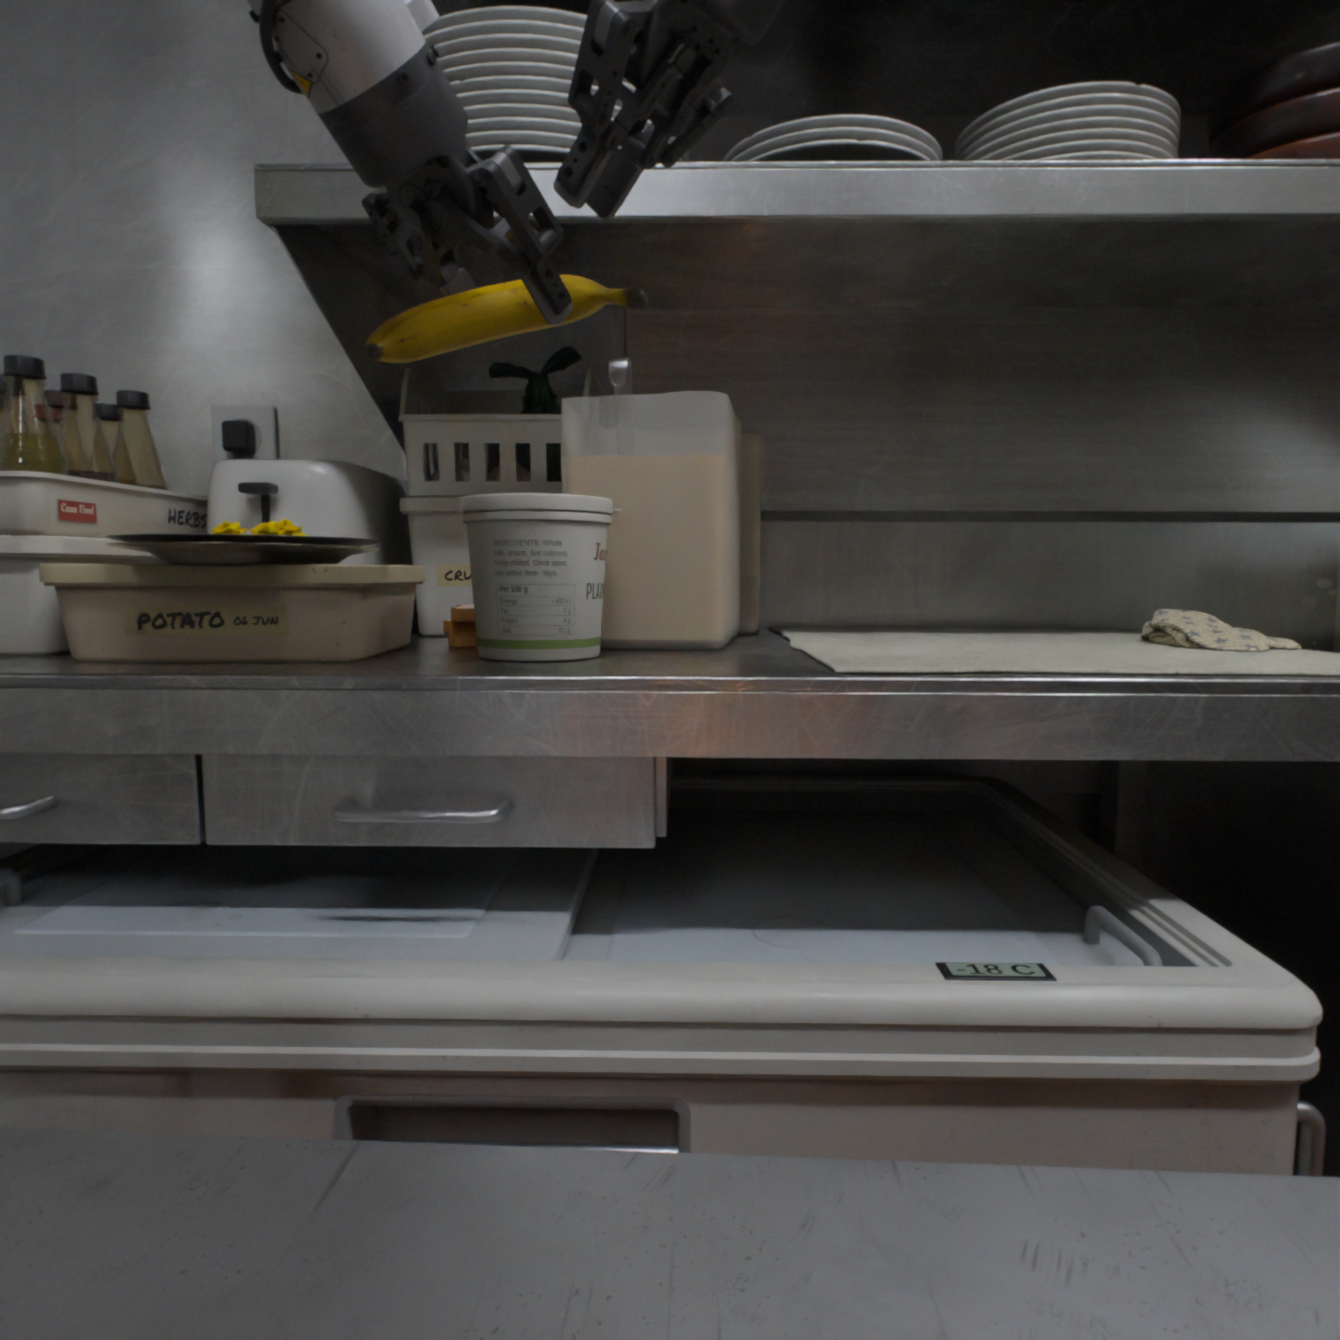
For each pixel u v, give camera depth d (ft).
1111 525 3.938
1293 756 2.185
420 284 3.633
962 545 3.957
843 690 2.187
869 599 3.989
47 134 3.918
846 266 3.403
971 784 3.789
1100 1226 1.192
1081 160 2.563
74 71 3.889
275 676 2.207
